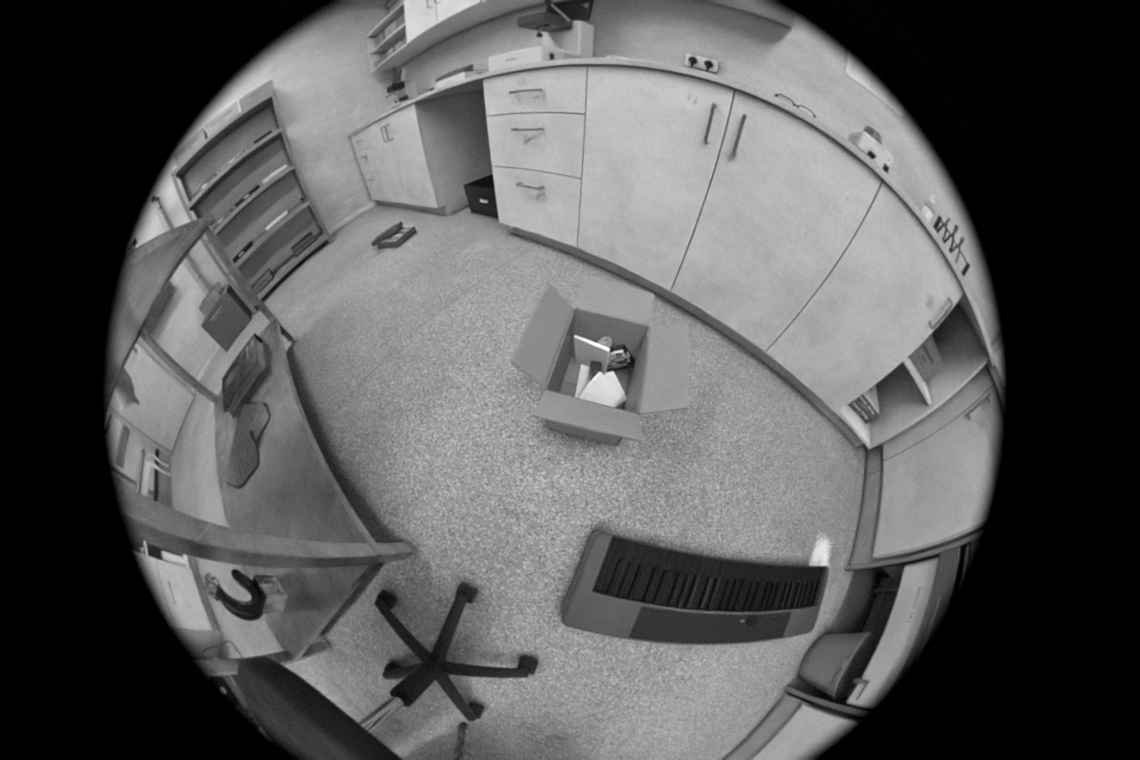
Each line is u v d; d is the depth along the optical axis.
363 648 0.377
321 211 1.401
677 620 0.424
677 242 0.742
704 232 0.649
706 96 0.288
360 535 0.410
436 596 0.511
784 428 0.735
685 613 0.431
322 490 0.447
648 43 0.347
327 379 0.833
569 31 0.333
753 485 0.647
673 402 0.478
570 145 0.656
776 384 0.827
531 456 0.711
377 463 0.684
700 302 0.858
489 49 0.586
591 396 0.687
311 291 1.169
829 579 0.420
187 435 0.586
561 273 1.091
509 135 0.719
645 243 0.827
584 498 0.656
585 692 0.372
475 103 0.921
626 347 0.740
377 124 0.877
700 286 0.809
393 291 1.071
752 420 0.755
